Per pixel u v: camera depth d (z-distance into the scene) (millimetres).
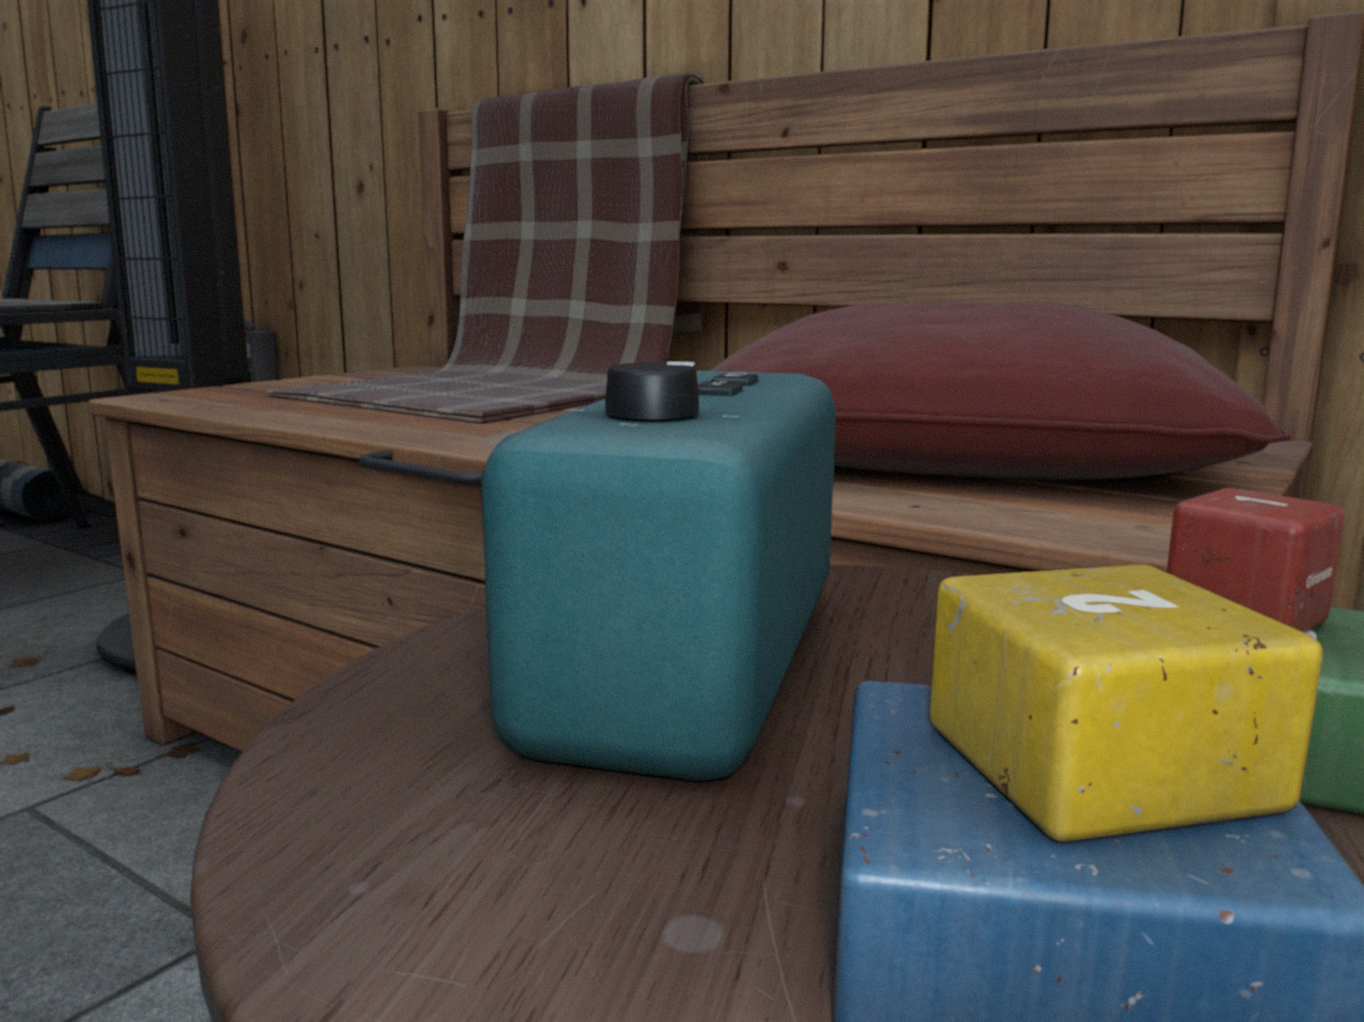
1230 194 1023
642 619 298
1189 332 1125
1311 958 187
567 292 1460
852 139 1235
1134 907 192
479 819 296
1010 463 761
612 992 226
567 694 310
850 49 1282
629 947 241
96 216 2070
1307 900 190
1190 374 719
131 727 1410
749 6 1348
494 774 322
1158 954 193
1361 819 295
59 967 924
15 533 2427
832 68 1300
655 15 1428
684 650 297
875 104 1211
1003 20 1173
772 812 301
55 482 2522
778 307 1407
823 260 1286
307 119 1876
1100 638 210
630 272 1405
